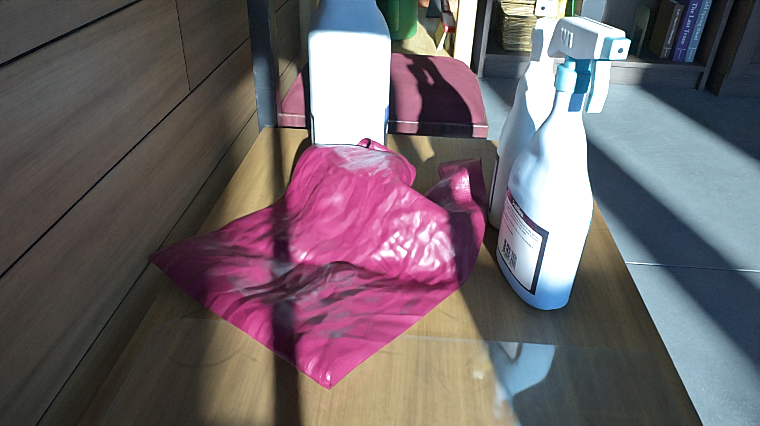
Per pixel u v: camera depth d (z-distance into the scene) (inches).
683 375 32.50
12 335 16.43
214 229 26.82
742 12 69.36
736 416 30.08
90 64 19.59
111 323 22.17
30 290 17.14
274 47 34.99
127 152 22.70
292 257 24.79
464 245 24.38
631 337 21.40
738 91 74.10
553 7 21.89
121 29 21.50
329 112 28.88
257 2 32.99
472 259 24.33
